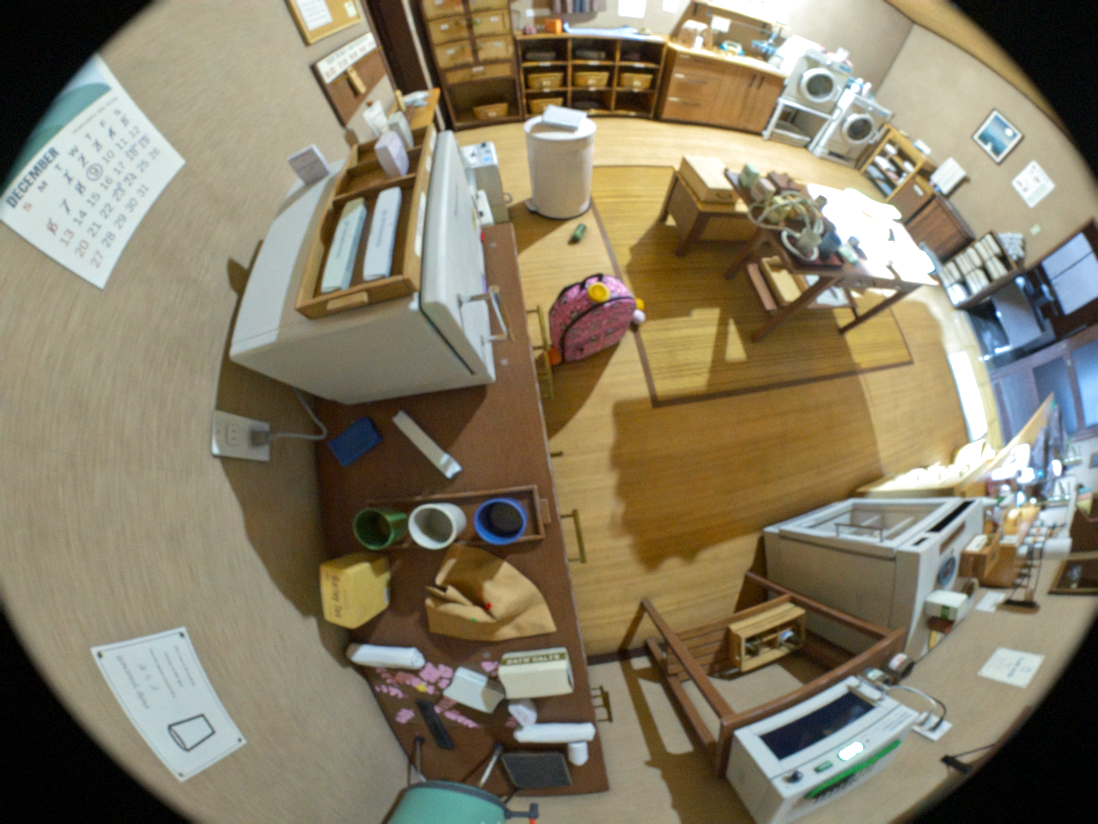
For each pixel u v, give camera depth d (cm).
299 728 20.8
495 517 50.9
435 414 57.4
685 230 144.7
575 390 144.9
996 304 125.9
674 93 171.2
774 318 127.5
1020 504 43.6
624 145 194.8
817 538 86.4
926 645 32.8
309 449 54.8
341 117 58.2
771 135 208.6
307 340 30.2
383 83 80.9
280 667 26.7
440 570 49.7
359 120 70.8
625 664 101.4
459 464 55.0
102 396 14.3
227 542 29.5
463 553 50.5
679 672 80.6
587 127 116.8
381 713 40.4
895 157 147.7
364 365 39.8
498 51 132.2
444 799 19.8
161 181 16.5
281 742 15.6
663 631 87.7
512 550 51.0
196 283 28.9
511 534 48.0
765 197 80.6
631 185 180.3
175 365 26.1
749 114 181.7
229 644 20.9
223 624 22.0
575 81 169.7
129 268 16.4
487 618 42.2
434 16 89.8
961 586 36.3
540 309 74.5
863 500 102.6
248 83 22.2
